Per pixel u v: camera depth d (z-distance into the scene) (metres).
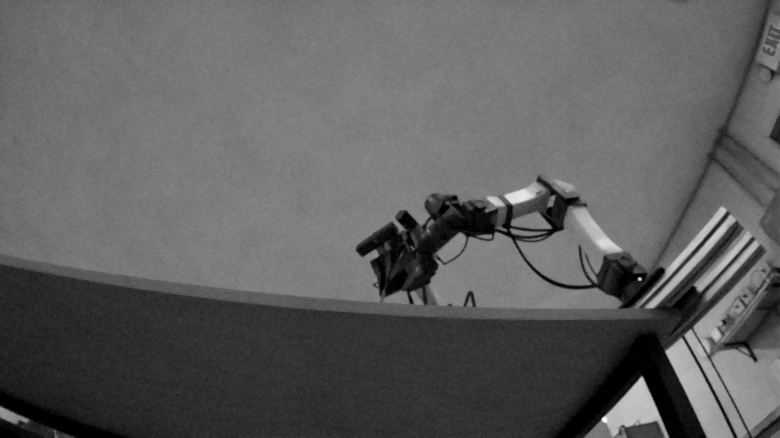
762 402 1.482
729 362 1.803
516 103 1.930
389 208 2.301
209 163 2.078
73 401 0.730
